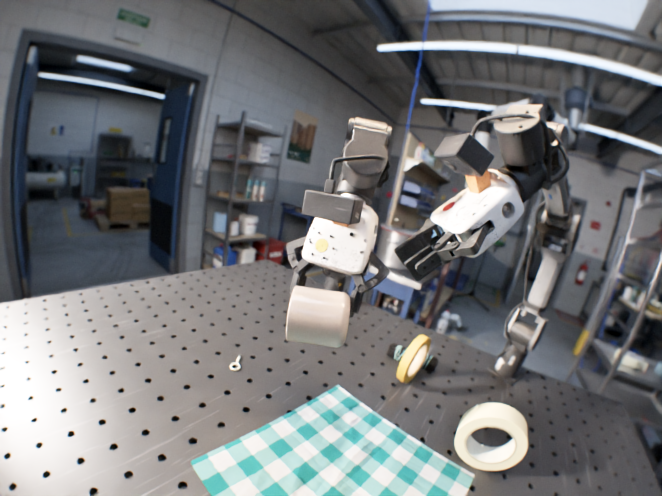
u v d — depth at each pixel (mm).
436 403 486
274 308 757
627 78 1748
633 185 3256
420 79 3286
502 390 544
